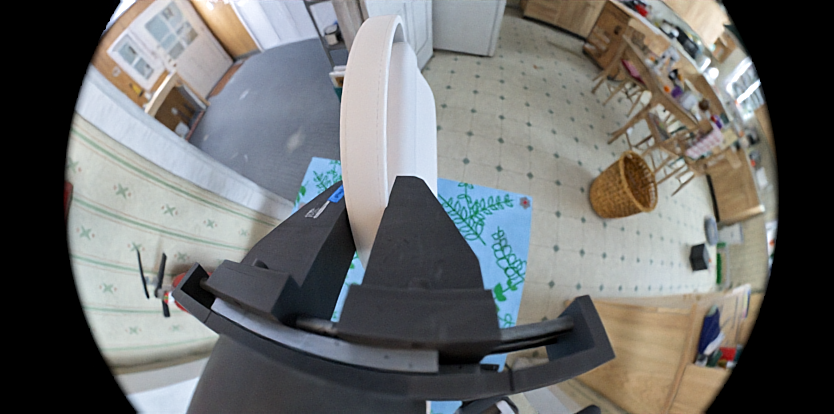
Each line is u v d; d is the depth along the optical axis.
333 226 0.073
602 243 1.047
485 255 0.414
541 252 1.074
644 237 1.010
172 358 0.141
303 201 0.477
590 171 1.226
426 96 0.224
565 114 1.409
